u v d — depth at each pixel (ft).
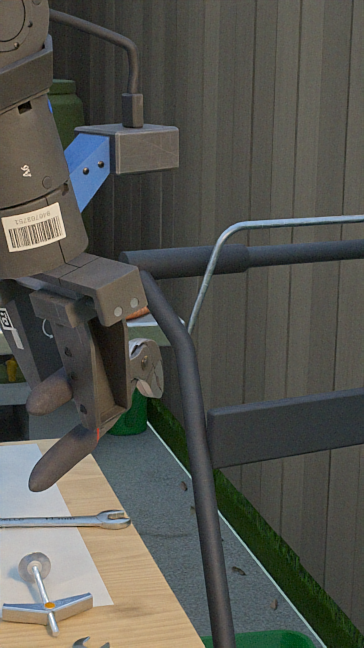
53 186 1.852
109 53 14.318
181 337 3.445
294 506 8.816
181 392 3.414
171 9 11.496
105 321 1.785
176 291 11.816
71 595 2.266
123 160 1.957
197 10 10.596
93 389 1.934
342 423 3.546
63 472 2.008
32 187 1.828
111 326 1.938
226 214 10.051
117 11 13.825
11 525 2.571
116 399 2.046
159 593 2.283
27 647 2.067
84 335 1.869
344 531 7.831
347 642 7.616
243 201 9.578
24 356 2.098
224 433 3.347
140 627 2.146
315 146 8.081
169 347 12.186
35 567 2.296
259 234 9.274
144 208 12.988
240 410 3.360
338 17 7.520
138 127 2.001
